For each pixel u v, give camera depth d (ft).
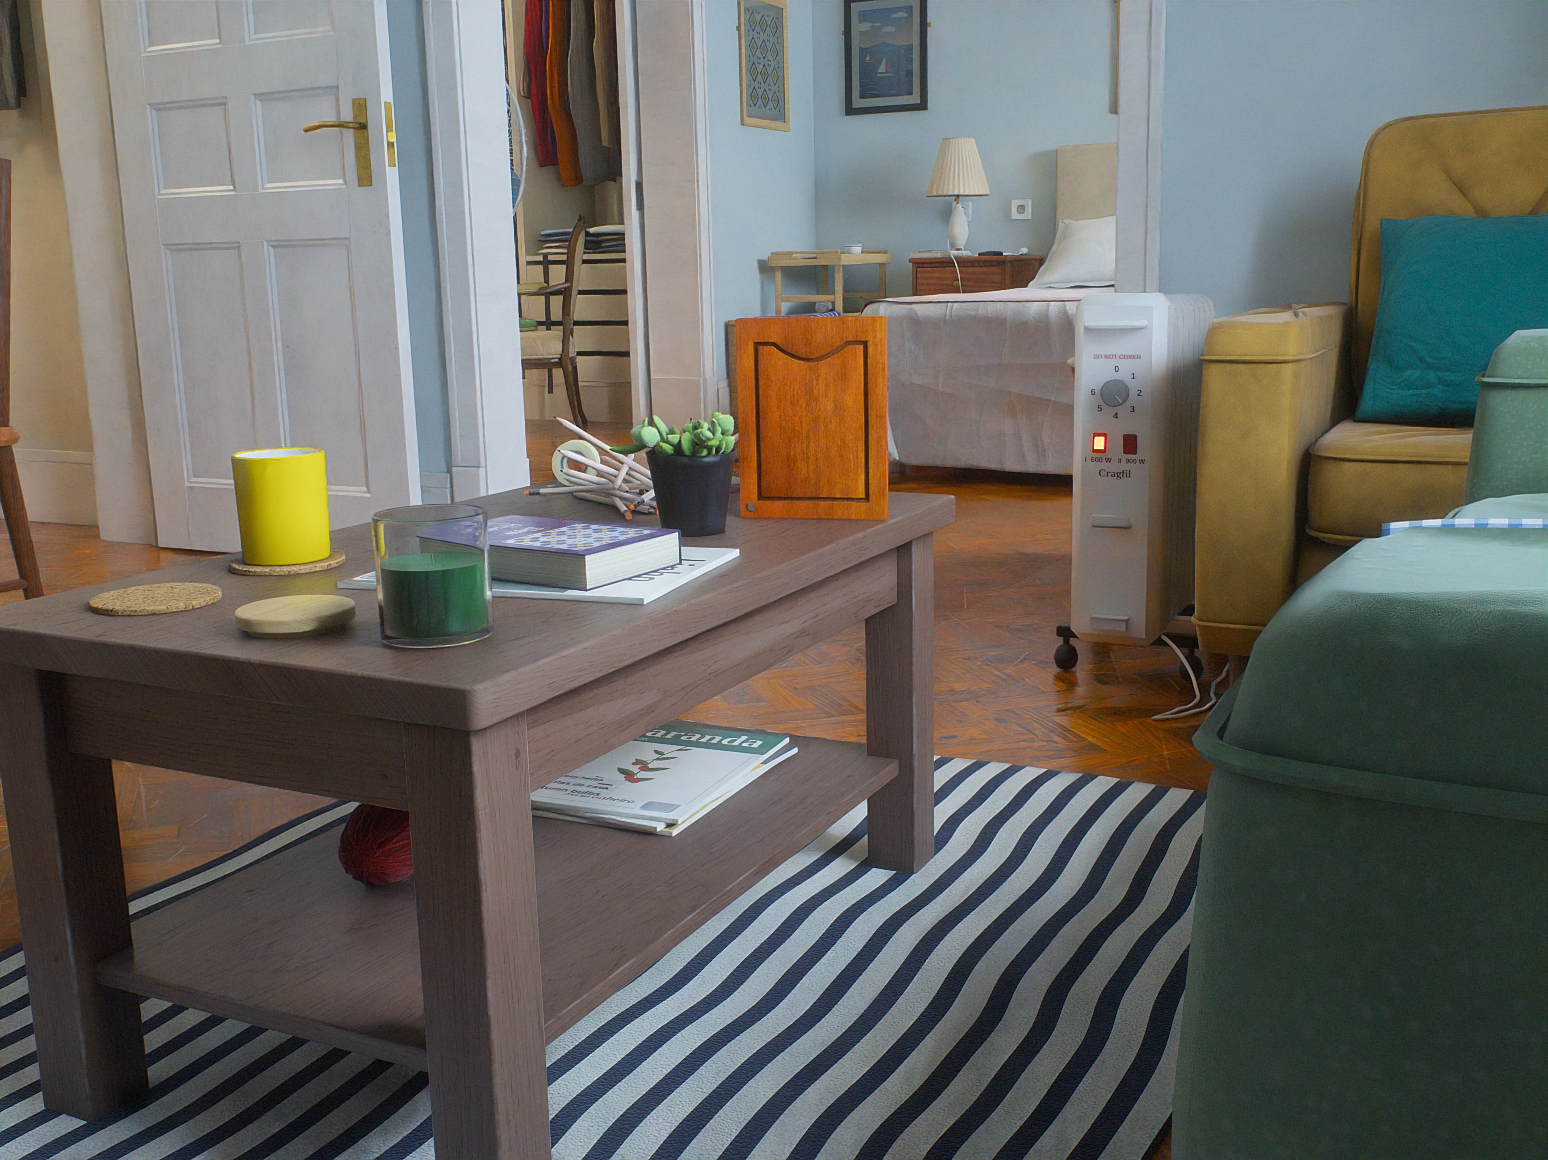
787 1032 4.558
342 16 11.123
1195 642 8.197
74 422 14.302
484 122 11.664
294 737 3.616
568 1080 4.313
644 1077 4.323
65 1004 4.102
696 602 3.970
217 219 12.036
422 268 11.911
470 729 3.199
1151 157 9.216
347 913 4.403
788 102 22.614
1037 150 22.071
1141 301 7.702
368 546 4.838
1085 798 6.432
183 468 12.727
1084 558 8.068
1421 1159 1.375
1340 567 1.567
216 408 12.468
